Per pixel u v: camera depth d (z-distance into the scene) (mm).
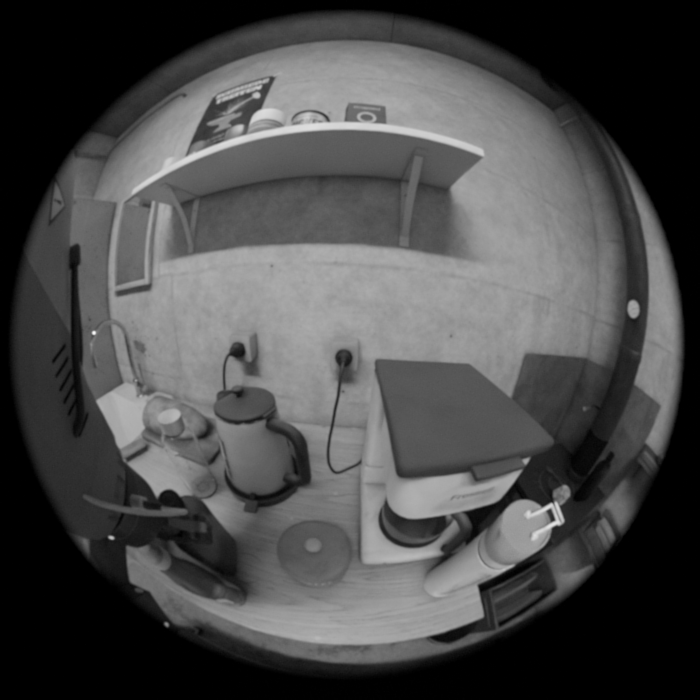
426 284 497
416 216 447
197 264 501
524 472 475
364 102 328
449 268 481
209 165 282
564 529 172
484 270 473
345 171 397
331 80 285
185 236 474
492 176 381
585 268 413
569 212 356
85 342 408
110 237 450
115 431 517
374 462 349
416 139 235
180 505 131
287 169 376
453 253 468
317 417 623
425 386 265
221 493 327
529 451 132
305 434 574
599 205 244
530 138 275
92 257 370
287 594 145
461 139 350
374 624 92
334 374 578
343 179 427
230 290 522
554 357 518
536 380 547
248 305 532
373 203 444
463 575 105
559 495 284
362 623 95
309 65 238
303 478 322
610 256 293
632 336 180
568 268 430
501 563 76
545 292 469
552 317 490
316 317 535
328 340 551
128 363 628
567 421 567
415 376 295
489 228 436
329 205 450
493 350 536
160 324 562
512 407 203
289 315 536
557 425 610
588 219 335
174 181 291
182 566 72
